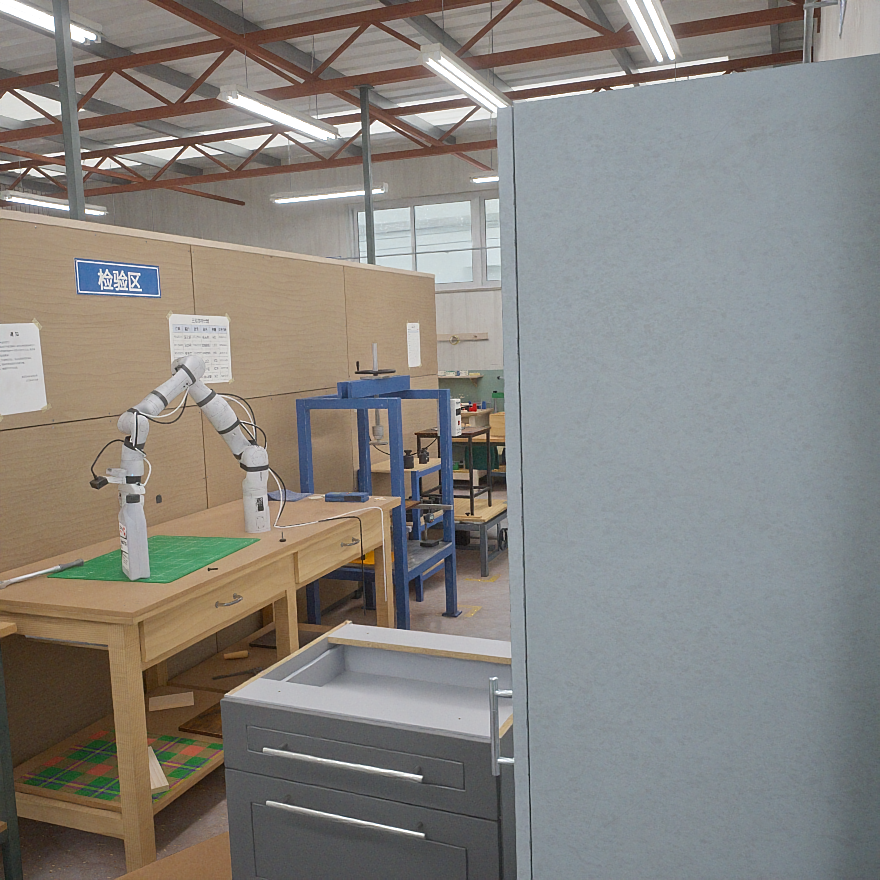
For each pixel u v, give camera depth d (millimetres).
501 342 9221
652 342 1025
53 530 3108
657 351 1024
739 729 1042
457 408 4848
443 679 2088
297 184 9869
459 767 1585
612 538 1070
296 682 1996
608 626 1085
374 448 5488
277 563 3140
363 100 5380
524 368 1085
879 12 1241
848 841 1011
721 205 979
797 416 977
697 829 1075
